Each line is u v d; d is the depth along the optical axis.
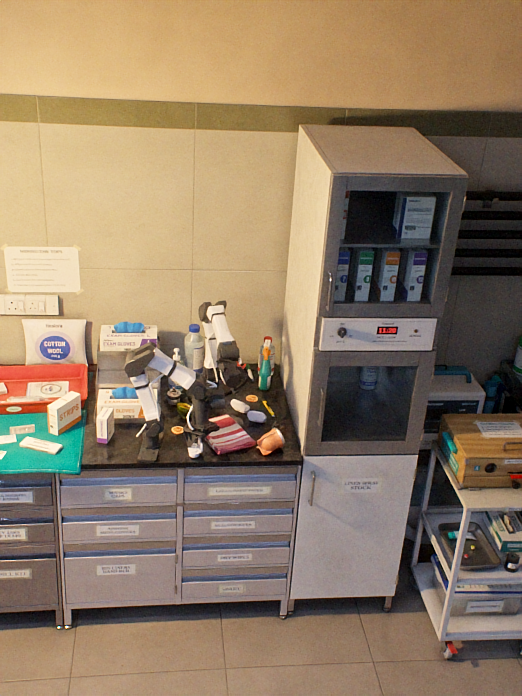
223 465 3.161
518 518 3.642
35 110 3.232
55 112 3.243
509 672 3.434
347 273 2.978
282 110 3.332
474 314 3.867
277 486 3.262
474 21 3.264
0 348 3.686
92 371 3.705
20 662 3.333
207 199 3.469
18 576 3.328
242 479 3.250
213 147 3.370
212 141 3.359
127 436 3.267
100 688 3.243
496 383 3.705
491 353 3.978
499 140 3.490
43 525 3.225
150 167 3.380
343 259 2.950
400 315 2.962
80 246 3.505
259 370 3.745
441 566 3.534
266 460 3.177
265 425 3.394
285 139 3.387
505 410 3.721
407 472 3.298
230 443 3.248
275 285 3.687
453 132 3.452
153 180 3.407
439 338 3.908
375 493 3.330
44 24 3.102
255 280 3.665
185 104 3.280
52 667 3.319
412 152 2.988
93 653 3.387
